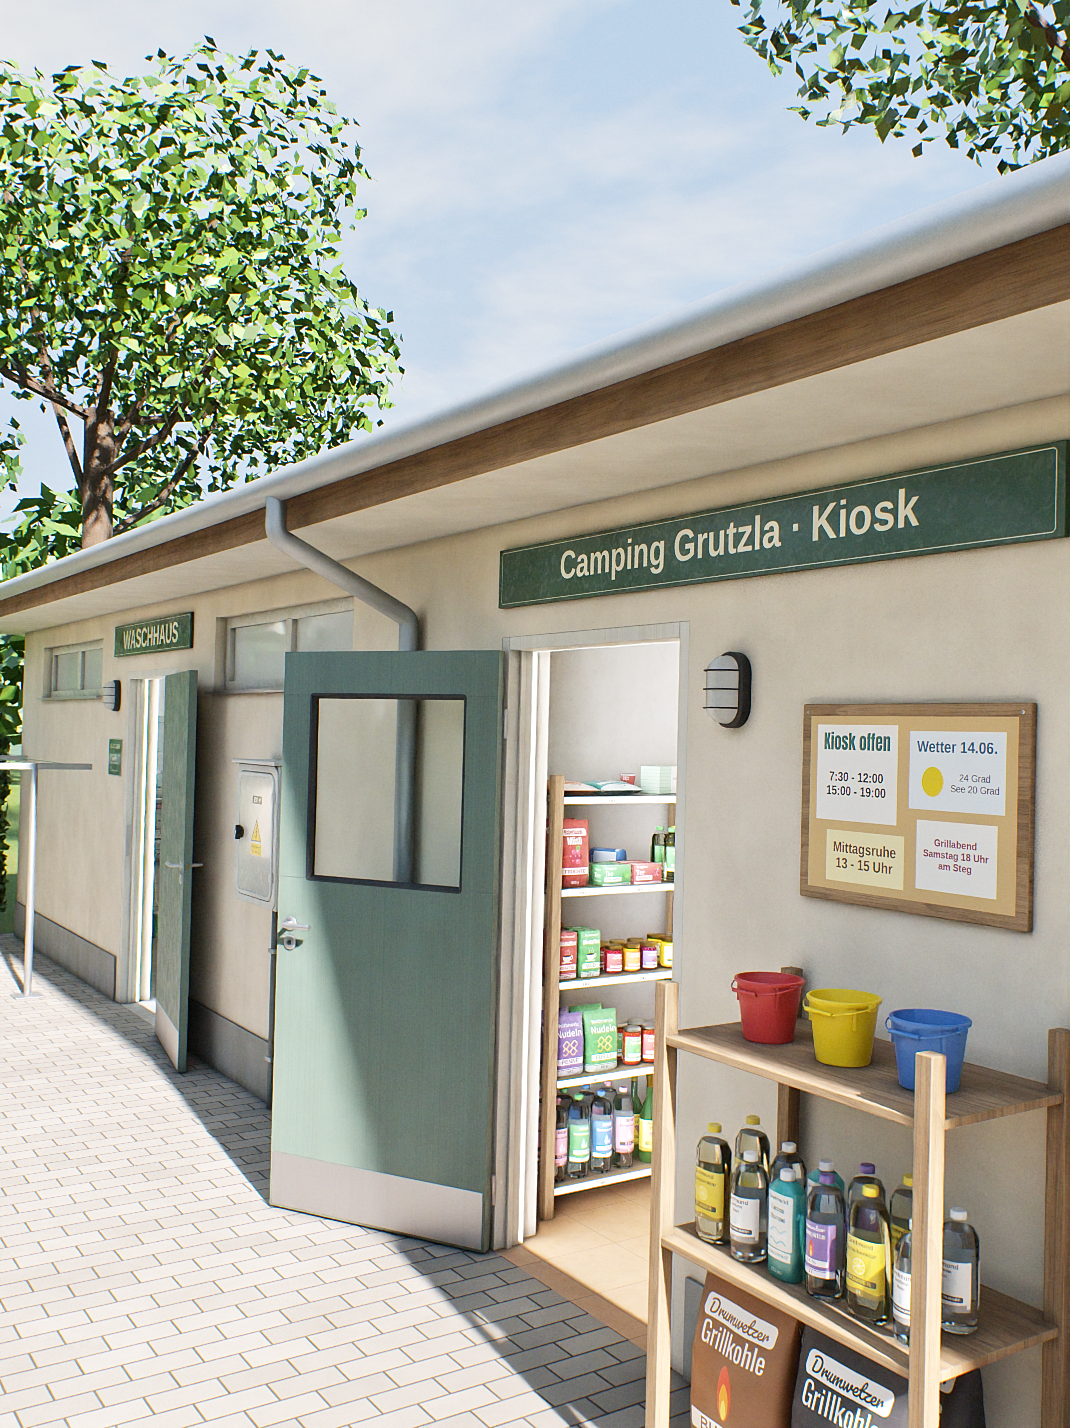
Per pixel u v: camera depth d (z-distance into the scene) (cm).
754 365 272.8
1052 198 197.6
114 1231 449.2
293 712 476.8
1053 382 259.1
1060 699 266.2
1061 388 263.3
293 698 476.9
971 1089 257.7
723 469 350.7
